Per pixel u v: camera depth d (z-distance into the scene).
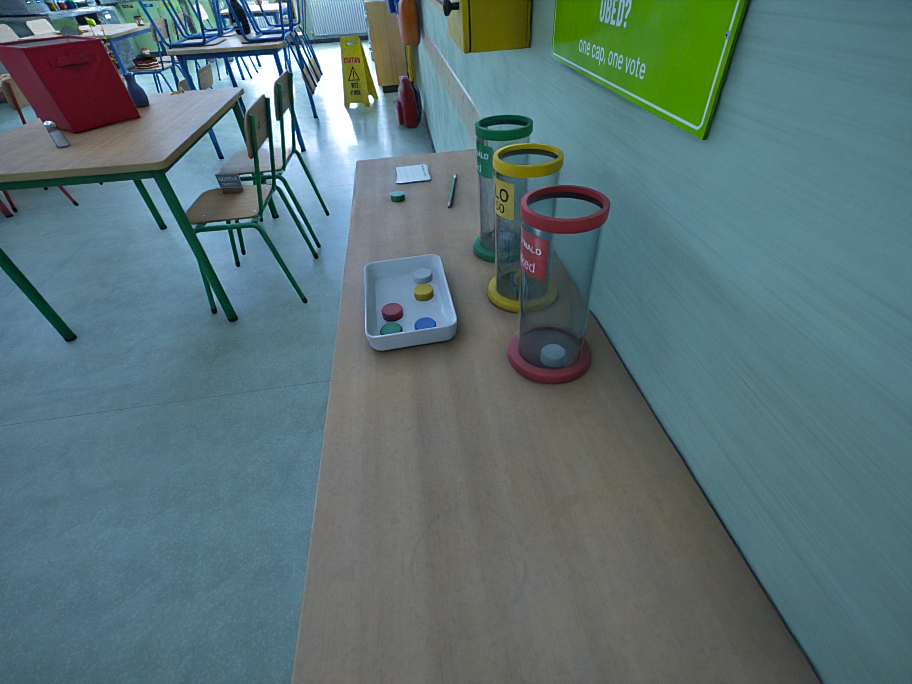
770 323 0.303
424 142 3.819
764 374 0.315
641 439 0.451
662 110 0.386
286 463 1.401
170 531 1.253
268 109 1.837
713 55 0.318
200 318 2.021
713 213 0.345
